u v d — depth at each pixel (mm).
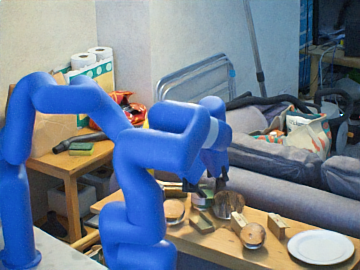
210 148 1936
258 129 3460
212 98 2070
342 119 4207
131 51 3487
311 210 2449
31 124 2176
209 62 3825
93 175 3568
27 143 2190
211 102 2059
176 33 3547
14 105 2155
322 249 2272
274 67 4393
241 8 3970
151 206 1698
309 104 4287
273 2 4234
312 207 2448
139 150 1670
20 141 2173
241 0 3954
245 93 3848
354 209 2391
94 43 3581
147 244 1772
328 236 2331
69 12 3401
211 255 2366
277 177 2639
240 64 4075
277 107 3810
